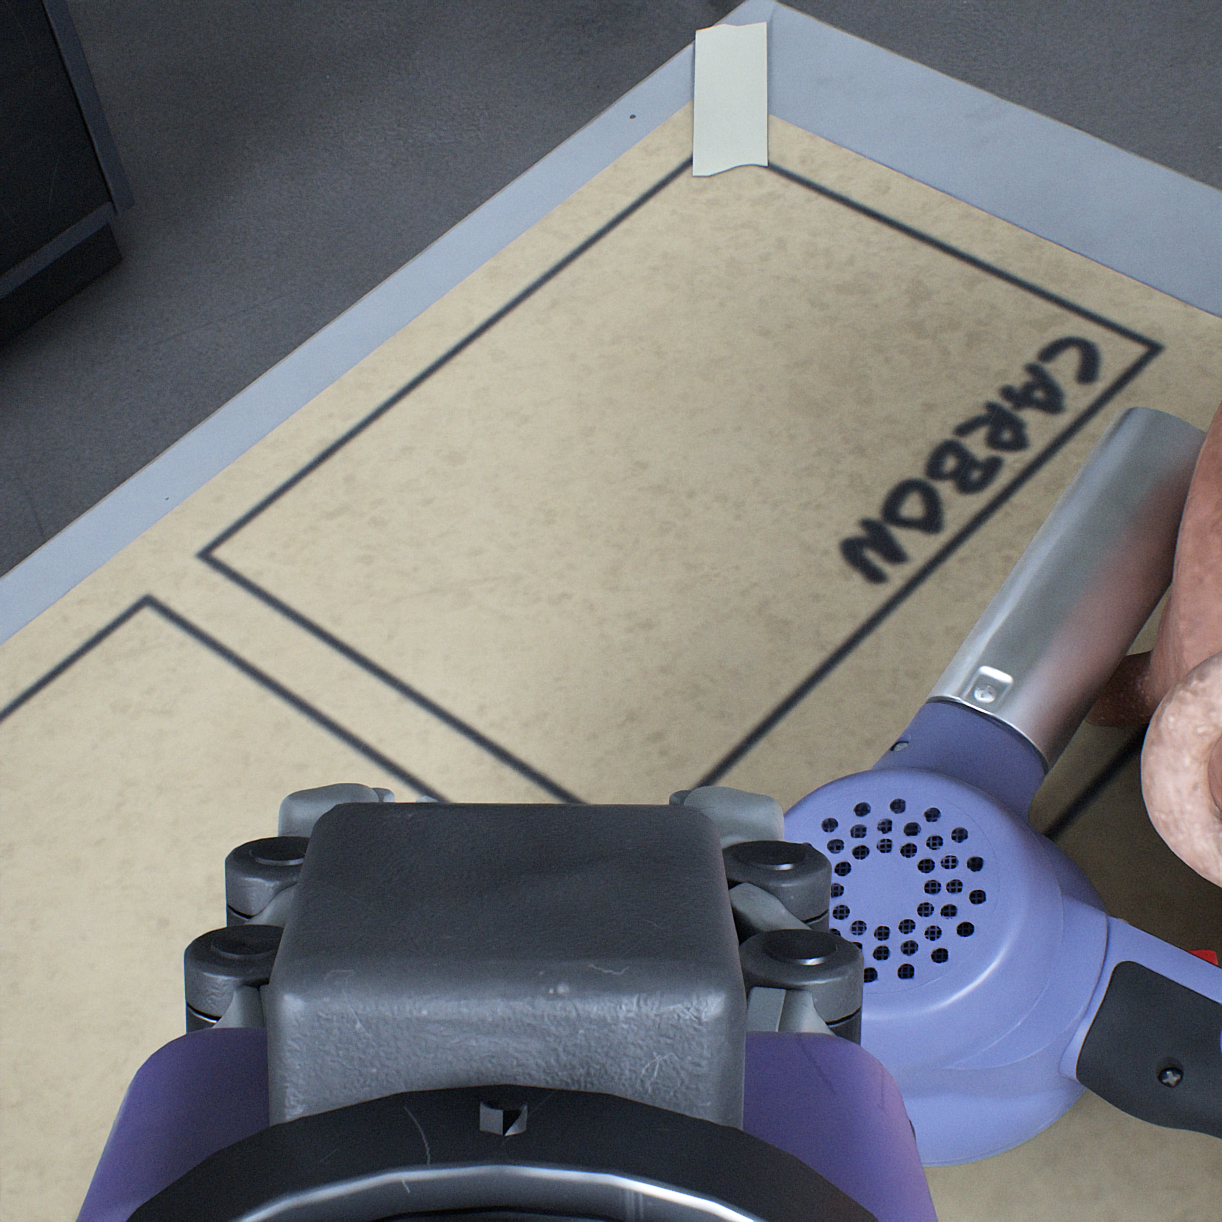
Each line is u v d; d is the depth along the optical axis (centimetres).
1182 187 80.6
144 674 71.9
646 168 84.1
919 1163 18.9
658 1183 15.5
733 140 84.4
